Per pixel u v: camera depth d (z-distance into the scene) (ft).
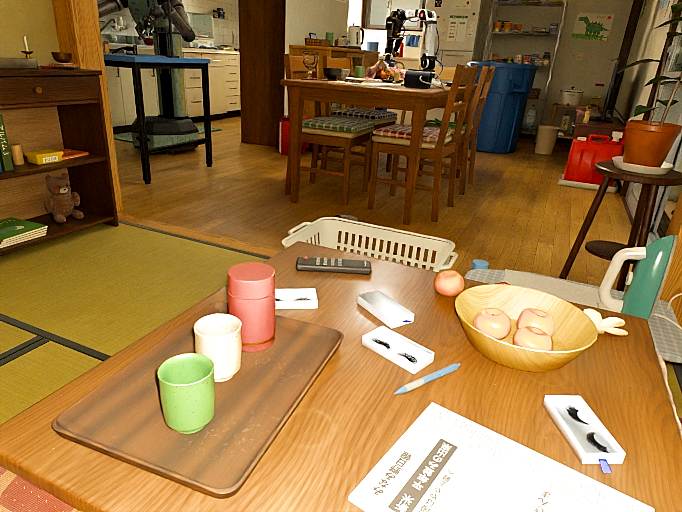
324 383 2.328
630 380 2.493
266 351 2.520
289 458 1.886
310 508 1.684
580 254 7.810
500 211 9.844
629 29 17.378
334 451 1.932
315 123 9.325
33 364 4.387
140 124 9.712
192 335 2.619
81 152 7.298
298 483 1.779
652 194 5.415
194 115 18.478
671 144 5.340
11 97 5.871
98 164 7.446
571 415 2.175
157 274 6.249
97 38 7.401
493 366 2.539
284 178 11.375
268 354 2.496
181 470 1.783
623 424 2.178
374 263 3.719
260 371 2.360
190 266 6.533
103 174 7.474
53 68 6.382
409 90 7.741
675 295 4.561
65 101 6.535
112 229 7.651
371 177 9.200
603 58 18.017
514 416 2.186
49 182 7.107
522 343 2.534
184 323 2.636
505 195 11.080
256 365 2.403
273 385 2.266
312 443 1.965
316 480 1.796
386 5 21.015
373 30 21.156
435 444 1.967
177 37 12.745
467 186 11.679
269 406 2.131
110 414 2.029
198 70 18.088
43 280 5.914
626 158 5.589
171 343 2.521
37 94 6.151
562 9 18.035
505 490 1.774
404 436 1.999
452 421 2.099
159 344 2.454
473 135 11.190
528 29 18.707
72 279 5.983
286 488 1.755
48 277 5.996
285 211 9.025
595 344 2.802
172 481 1.755
